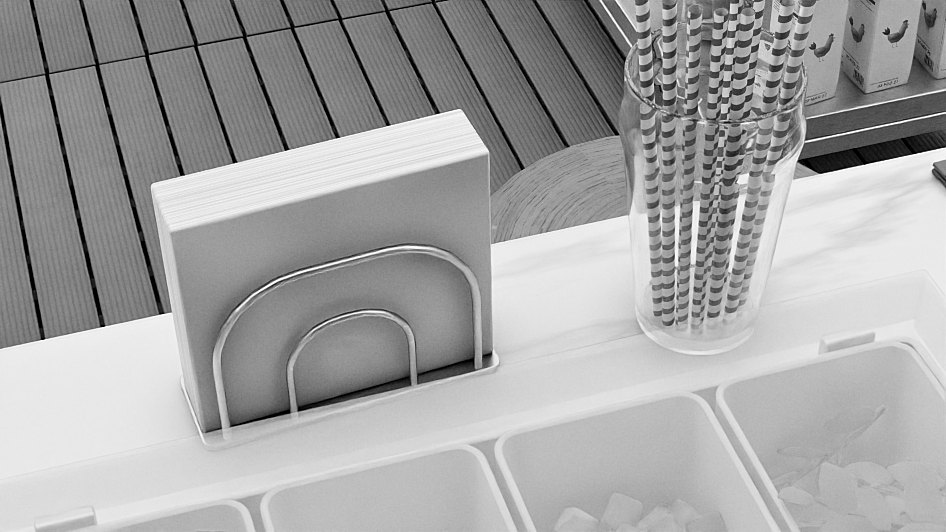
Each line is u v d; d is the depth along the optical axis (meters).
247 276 0.809
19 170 2.535
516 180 1.444
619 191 1.433
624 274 0.946
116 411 0.877
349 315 0.837
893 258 0.952
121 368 0.900
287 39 2.769
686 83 0.786
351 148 0.820
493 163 2.527
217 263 0.798
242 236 0.794
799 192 0.995
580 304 0.929
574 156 1.467
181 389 0.888
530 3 2.833
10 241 2.418
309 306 0.833
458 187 0.822
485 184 0.827
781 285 0.937
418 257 0.839
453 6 2.831
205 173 0.808
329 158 0.815
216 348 0.819
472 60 2.718
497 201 1.425
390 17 2.825
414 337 0.861
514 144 2.559
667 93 0.796
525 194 1.431
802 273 0.944
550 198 1.427
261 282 0.814
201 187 0.801
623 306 0.927
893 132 2.332
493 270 0.950
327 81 2.683
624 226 0.975
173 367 0.899
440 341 0.878
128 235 2.423
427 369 0.886
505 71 2.695
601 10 2.555
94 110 2.640
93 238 2.420
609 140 1.482
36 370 0.900
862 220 0.976
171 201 0.794
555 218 1.408
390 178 0.804
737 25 0.844
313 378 0.862
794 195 0.993
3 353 0.909
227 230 0.788
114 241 2.415
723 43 0.765
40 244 2.413
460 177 0.819
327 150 0.819
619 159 1.463
